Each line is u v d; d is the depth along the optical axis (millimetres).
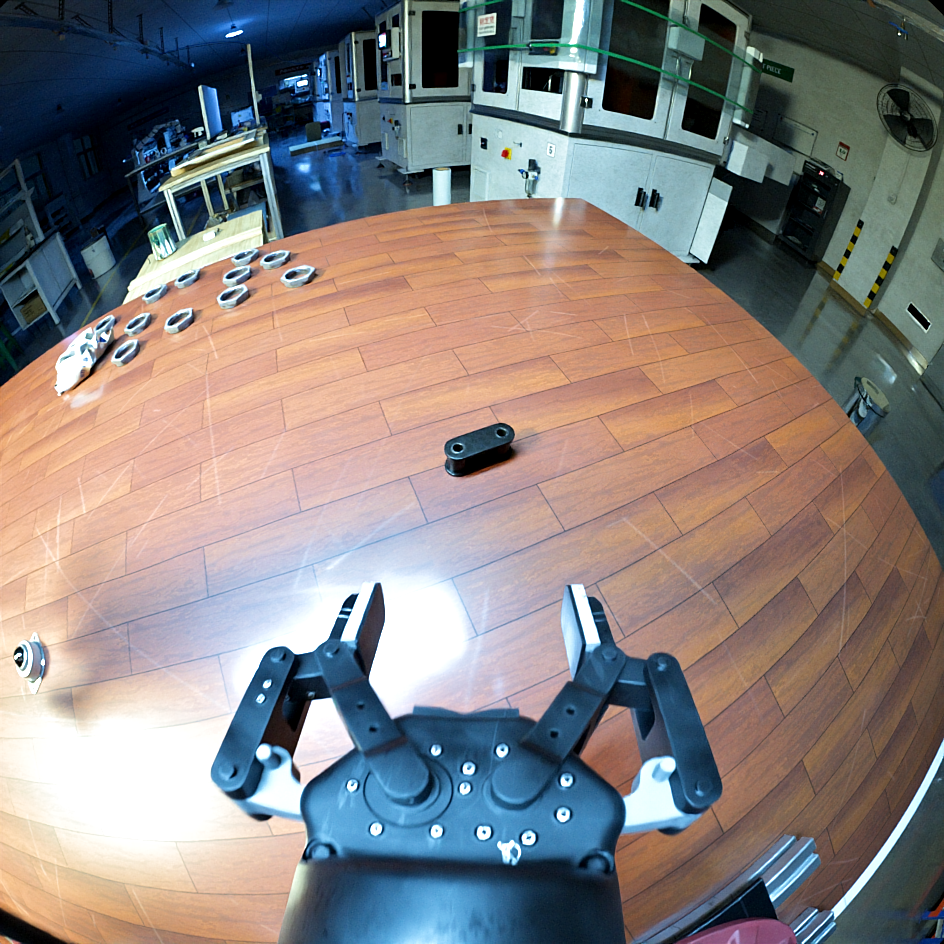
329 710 244
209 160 1416
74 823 128
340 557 312
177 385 427
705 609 289
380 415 396
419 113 2513
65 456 362
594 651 123
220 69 6003
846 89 1226
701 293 587
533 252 618
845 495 355
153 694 230
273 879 159
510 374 434
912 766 147
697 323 526
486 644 277
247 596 288
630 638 278
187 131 7493
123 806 162
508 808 72
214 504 334
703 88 1024
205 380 430
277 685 107
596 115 1167
